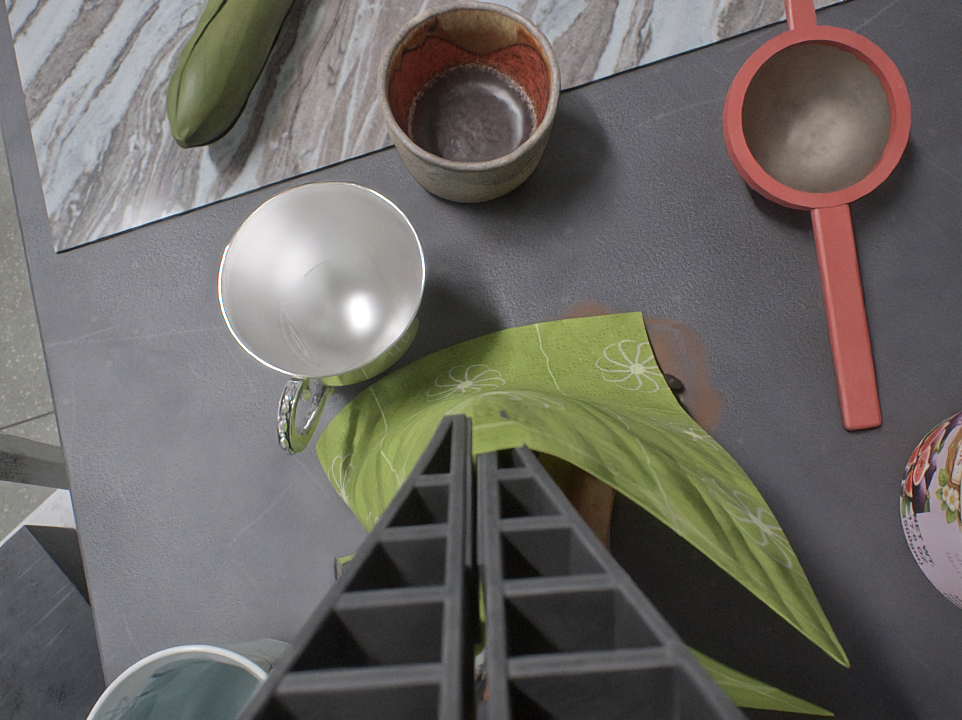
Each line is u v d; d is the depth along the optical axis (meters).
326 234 0.343
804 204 0.336
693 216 0.369
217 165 0.386
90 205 0.384
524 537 0.113
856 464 0.337
